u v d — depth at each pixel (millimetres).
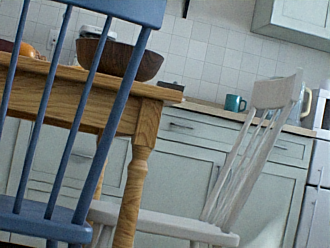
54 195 1250
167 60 4022
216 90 4082
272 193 3511
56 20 3889
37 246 3251
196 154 3422
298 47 4203
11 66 1163
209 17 4085
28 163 1216
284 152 3530
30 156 1213
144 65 1570
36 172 3257
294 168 3532
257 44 4141
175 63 4032
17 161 3237
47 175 3268
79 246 1298
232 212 1811
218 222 1989
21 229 1221
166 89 1535
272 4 3840
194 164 3426
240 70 4116
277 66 4166
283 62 4175
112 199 3332
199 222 2033
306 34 3886
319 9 3886
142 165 1559
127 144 3358
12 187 3230
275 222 3513
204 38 4072
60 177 1243
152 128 1560
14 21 3838
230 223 1808
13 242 3228
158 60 1599
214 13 4092
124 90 1241
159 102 1565
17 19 3842
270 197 3509
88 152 3317
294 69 4195
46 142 3276
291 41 4153
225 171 2125
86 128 2181
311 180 3569
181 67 4039
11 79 1170
